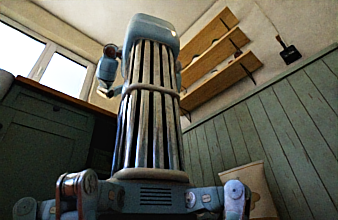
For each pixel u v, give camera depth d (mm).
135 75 749
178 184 556
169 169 528
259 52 1380
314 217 810
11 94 951
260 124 1156
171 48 950
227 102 1430
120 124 683
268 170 1021
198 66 1679
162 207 499
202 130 1506
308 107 990
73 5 2080
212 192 496
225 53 1577
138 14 1016
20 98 978
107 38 2419
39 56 1895
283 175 958
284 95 1111
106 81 1186
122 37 2416
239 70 1340
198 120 1595
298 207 864
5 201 756
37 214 531
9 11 1820
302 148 940
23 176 833
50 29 2025
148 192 509
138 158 529
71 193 347
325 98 947
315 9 1176
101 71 1162
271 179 993
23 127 924
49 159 935
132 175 490
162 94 735
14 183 801
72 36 2197
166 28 981
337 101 905
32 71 1769
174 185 546
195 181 1366
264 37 1397
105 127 1340
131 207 474
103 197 402
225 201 468
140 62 810
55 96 1083
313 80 1022
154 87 712
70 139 1054
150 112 668
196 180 1362
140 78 767
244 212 474
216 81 1420
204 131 1485
